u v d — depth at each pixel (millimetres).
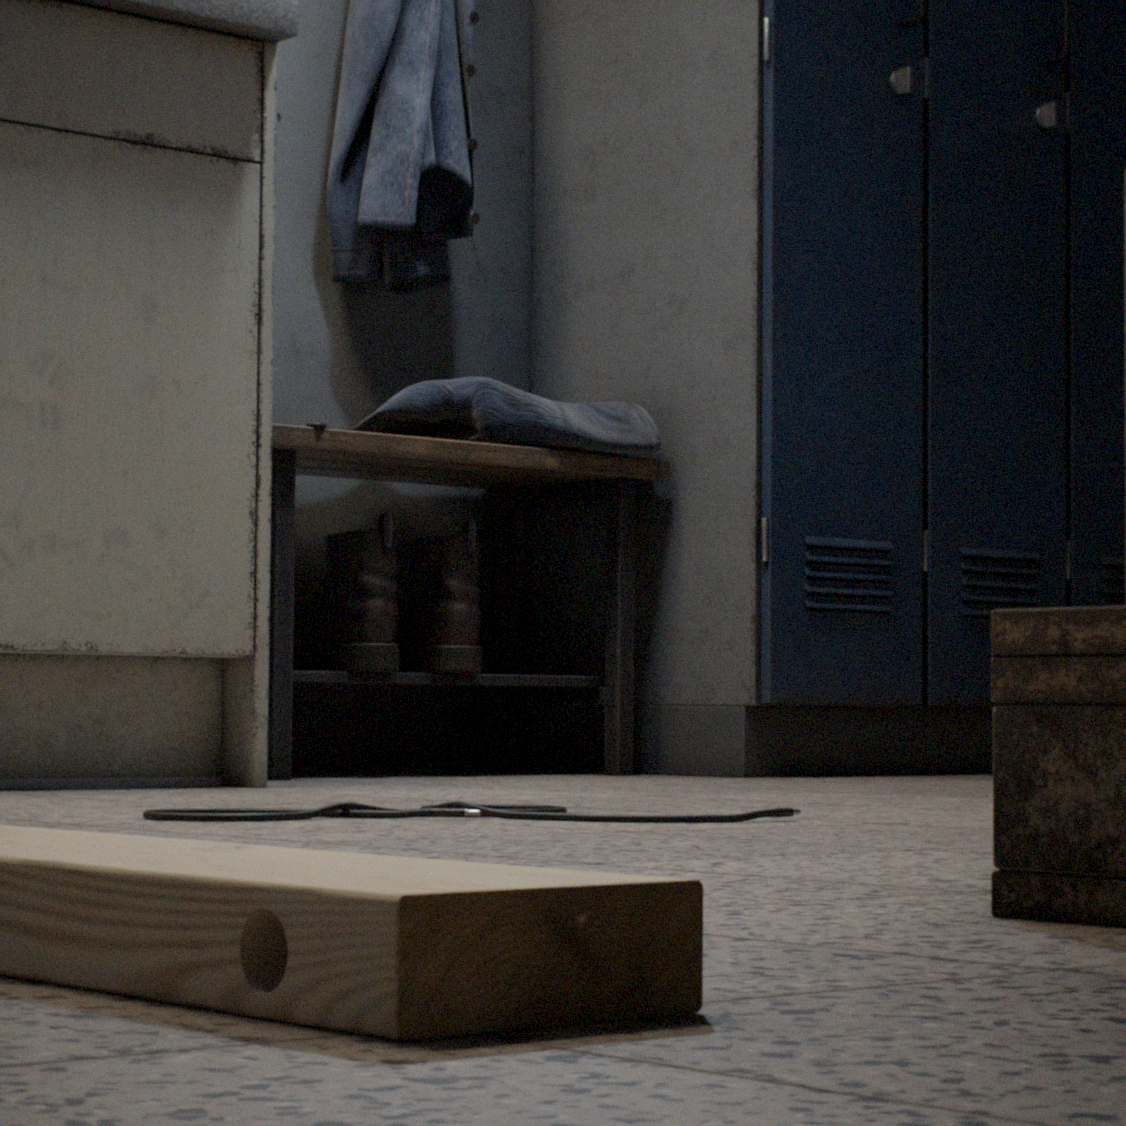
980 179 4013
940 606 3921
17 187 2891
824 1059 736
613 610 3771
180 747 3080
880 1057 741
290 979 805
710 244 3796
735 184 3762
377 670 3508
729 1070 712
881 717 3889
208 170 3054
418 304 3966
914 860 1712
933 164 3944
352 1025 781
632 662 3775
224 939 833
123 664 3033
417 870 880
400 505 3931
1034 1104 656
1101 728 1201
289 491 3398
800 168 3758
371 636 3488
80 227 2941
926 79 3943
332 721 3837
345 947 785
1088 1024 824
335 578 3531
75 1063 714
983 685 3978
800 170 3758
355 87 3769
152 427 2993
